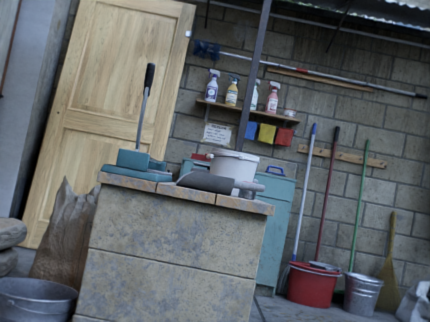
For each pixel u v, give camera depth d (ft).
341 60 14.359
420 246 14.192
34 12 12.970
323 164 14.214
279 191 12.588
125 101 13.533
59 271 7.858
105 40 13.816
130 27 13.926
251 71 9.210
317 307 12.437
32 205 12.883
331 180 14.195
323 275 12.422
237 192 6.767
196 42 13.790
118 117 13.468
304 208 14.144
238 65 14.247
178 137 14.119
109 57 13.733
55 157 13.136
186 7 14.119
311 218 14.137
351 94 14.311
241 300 5.763
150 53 13.821
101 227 5.760
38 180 13.007
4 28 12.339
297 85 14.284
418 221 14.216
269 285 12.487
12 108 12.854
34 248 12.693
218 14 14.292
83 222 7.961
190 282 5.754
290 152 14.193
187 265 5.772
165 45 13.889
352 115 14.288
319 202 14.159
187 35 13.946
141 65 13.744
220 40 14.264
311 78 14.230
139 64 13.746
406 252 14.175
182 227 5.786
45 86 13.521
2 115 12.839
